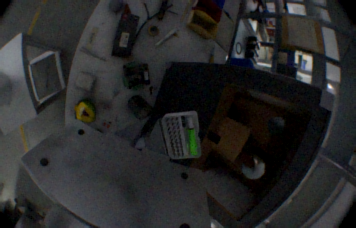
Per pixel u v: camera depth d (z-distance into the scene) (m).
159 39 0.438
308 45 0.254
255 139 0.396
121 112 0.471
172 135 0.244
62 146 0.051
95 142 0.072
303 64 2.052
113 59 0.370
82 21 0.606
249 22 0.706
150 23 0.383
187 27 0.481
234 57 0.759
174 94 0.433
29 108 0.226
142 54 0.428
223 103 0.316
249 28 0.766
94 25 0.267
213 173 0.414
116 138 0.101
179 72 0.429
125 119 0.494
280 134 0.313
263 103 0.387
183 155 0.248
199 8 0.416
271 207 0.121
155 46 0.443
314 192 0.199
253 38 0.755
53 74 0.637
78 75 0.311
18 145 0.406
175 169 0.084
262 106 0.390
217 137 0.284
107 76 0.382
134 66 0.411
